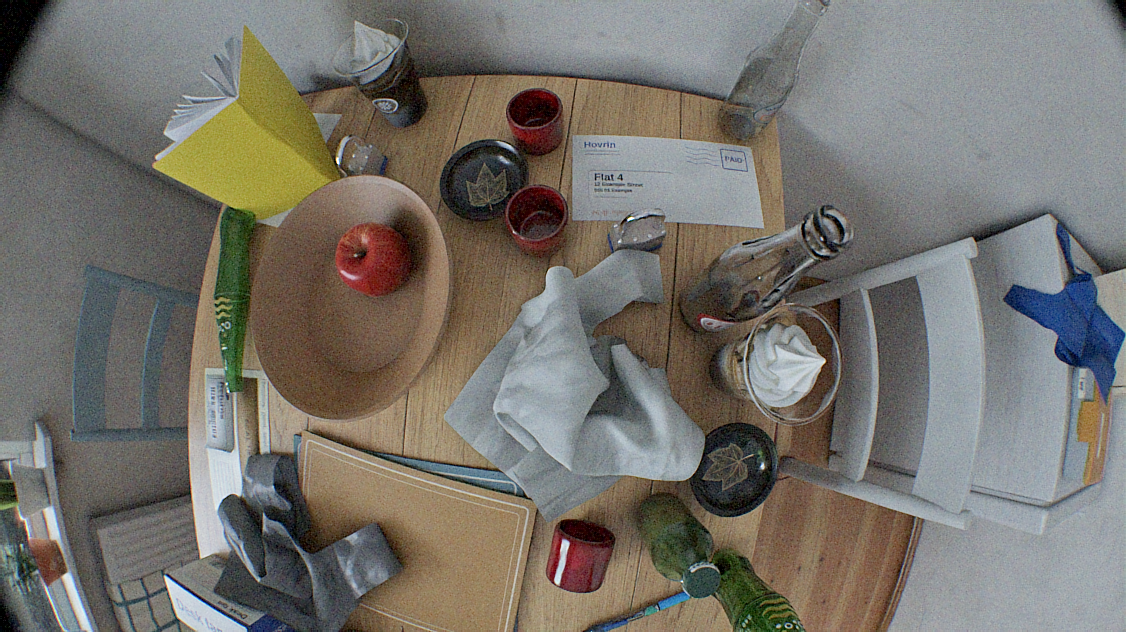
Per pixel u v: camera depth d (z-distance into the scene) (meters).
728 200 0.417
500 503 0.381
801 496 1.111
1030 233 0.381
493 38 0.384
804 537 1.099
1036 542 0.480
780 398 0.284
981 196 0.428
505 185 0.405
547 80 0.431
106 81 0.192
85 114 0.218
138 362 0.644
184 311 0.834
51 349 0.298
